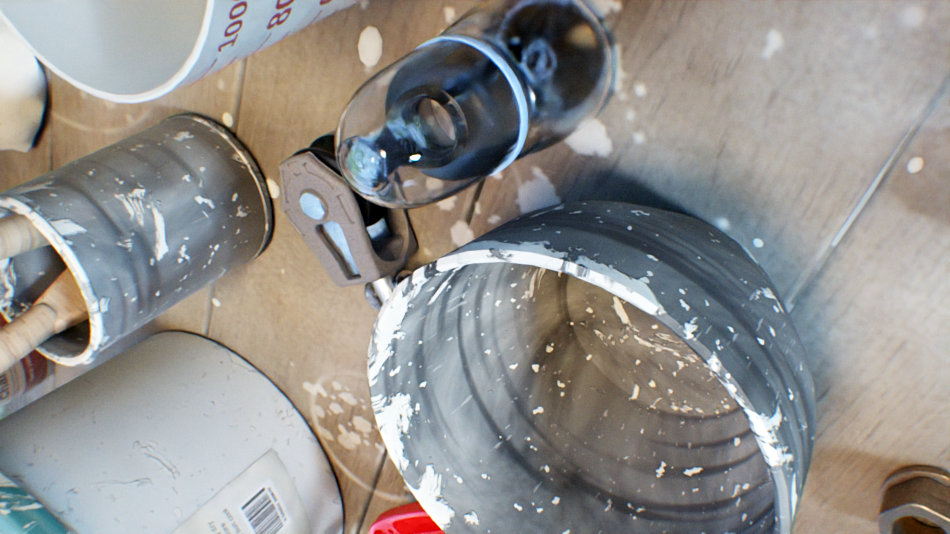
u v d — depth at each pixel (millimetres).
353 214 408
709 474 372
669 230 304
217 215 454
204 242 450
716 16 322
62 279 456
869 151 315
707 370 380
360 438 536
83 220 408
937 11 285
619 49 346
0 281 451
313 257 488
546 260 279
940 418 343
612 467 392
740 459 363
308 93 438
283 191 424
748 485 352
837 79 310
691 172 353
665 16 331
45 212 402
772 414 272
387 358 347
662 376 394
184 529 481
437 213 429
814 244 339
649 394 401
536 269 382
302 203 418
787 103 322
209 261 458
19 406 760
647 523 372
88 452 482
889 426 356
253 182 471
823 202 331
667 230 303
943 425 344
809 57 311
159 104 498
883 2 292
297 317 517
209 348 559
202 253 451
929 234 316
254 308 535
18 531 436
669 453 388
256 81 453
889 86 302
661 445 391
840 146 319
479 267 361
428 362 368
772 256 350
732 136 338
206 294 553
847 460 372
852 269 336
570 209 317
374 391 350
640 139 356
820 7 303
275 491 525
